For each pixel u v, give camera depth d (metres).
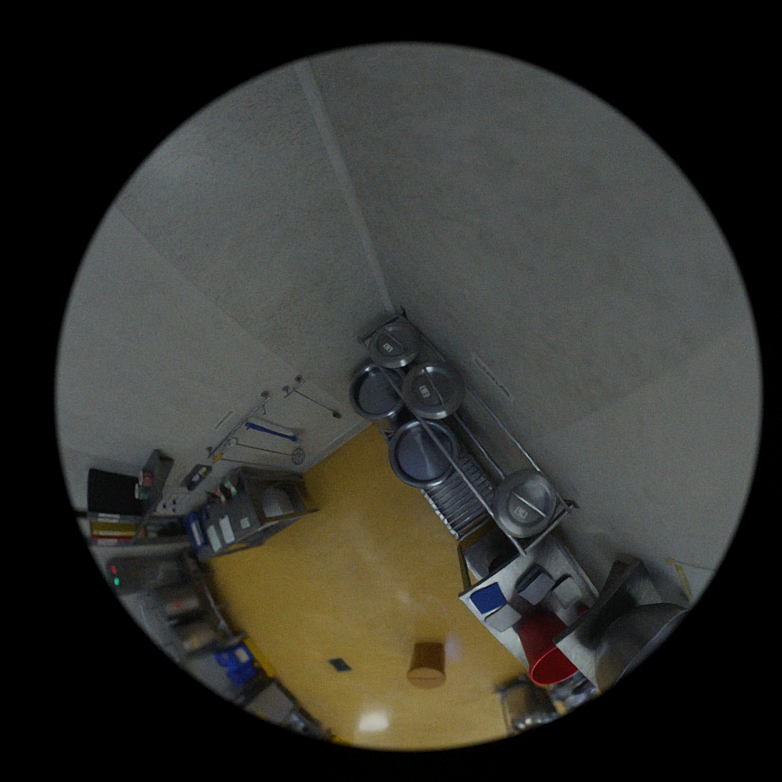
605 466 0.343
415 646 1.197
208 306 0.508
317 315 0.873
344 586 1.582
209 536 1.075
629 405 0.229
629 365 0.202
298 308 0.783
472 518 1.480
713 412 0.088
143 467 0.614
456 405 0.741
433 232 0.400
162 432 0.637
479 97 0.088
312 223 0.540
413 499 1.830
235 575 1.688
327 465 2.075
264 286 0.613
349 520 1.840
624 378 0.220
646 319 0.146
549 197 0.156
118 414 0.387
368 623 1.391
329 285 0.791
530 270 0.272
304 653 1.222
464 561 1.232
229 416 0.926
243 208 0.361
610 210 0.107
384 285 0.944
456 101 0.108
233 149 0.199
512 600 0.721
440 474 0.980
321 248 0.639
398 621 1.376
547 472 0.646
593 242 0.153
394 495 1.870
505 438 0.849
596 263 0.168
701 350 0.089
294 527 1.876
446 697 0.836
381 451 2.041
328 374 1.235
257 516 1.104
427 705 0.792
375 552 1.691
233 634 1.278
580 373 0.306
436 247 0.434
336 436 1.961
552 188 0.143
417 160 0.252
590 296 0.207
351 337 1.119
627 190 0.075
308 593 1.572
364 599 1.509
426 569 1.566
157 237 0.228
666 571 0.175
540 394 0.458
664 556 0.188
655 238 0.084
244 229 0.414
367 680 1.039
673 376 0.138
